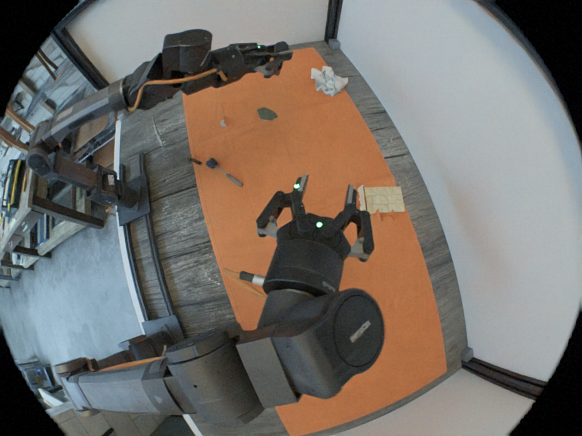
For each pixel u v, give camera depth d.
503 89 0.220
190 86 0.295
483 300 0.458
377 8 0.412
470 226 0.479
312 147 0.662
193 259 0.611
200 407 0.116
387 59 0.533
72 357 1.253
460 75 0.316
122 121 0.714
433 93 0.435
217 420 0.112
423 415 0.410
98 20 0.267
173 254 0.614
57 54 0.425
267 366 0.126
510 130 0.253
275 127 0.675
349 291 0.141
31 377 0.770
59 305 1.355
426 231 0.612
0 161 0.537
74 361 0.167
